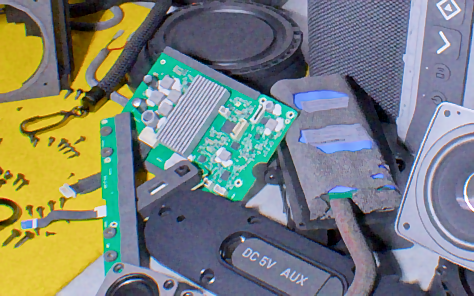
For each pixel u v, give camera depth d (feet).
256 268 2.108
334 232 2.300
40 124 2.622
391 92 2.645
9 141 2.550
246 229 2.182
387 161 2.410
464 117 2.102
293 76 2.786
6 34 3.016
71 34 2.797
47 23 2.644
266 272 2.097
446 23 2.413
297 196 2.290
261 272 2.099
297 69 2.812
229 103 2.484
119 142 2.428
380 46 2.591
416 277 2.182
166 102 2.522
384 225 2.223
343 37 2.635
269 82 2.727
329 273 2.076
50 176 2.428
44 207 2.329
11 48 2.948
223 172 2.392
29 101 2.712
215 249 2.163
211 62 2.758
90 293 2.110
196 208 2.256
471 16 2.387
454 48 2.421
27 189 2.379
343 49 2.650
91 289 2.121
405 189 2.125
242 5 3.013
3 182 2.391
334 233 2.297
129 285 2.013
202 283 2.128
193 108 2.464
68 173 2.441
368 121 2.552
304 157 2.309
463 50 2.419
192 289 2.134
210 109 2.455
